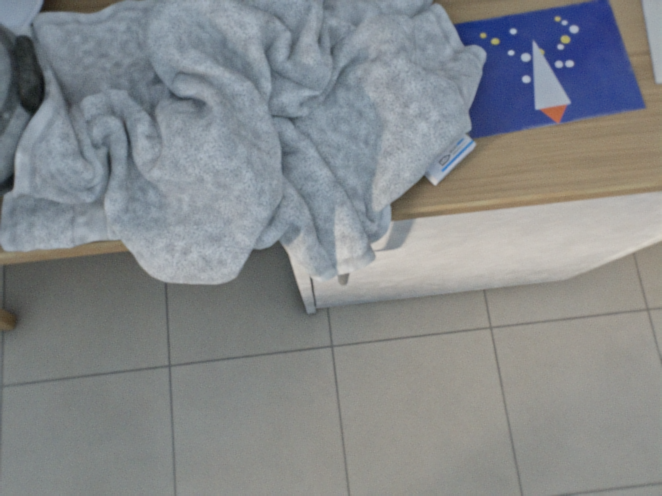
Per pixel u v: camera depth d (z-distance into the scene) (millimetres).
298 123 431
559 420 1115
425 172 441
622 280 1183
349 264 432
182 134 359
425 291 1036
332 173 423
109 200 396
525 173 449
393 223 531
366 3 448
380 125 409
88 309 1157
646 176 449
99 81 433
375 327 1154
